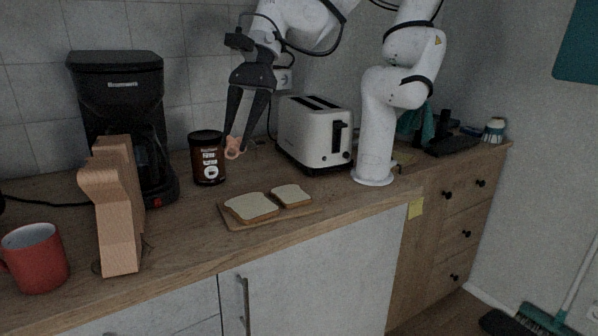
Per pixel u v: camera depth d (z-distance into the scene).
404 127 1.416
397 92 0.825
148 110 0.758
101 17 0.922
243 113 1.257
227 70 1.165
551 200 1.429
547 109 1.370
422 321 1.672
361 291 1.072
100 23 0.926
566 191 1.377
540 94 1.379
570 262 1.420
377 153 0.934
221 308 0.774
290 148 1.067
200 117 1.174
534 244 1.525
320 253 0.893
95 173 0.538
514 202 1.559
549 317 1.509
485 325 1.655
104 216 0.611
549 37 1.312
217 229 0.753
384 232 1.020
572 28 1.193
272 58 0.725
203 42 1.089
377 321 1.204
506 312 1.702
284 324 0.921
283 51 0.742
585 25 1.163
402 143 1.434
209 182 0.928
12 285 0.589
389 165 0.976
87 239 0.710
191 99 1.135
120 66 0.670
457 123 1.648
